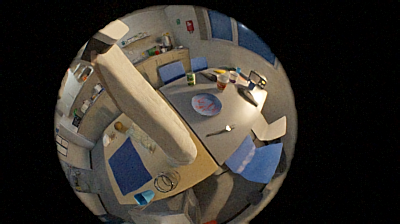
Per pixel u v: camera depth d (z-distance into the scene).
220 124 0.371
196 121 0.410
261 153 0.316
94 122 1.175
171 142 0.084
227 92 0.467
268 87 0.326
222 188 0.649
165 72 0.849
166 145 0.091
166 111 0.118
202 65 0.944
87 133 1.129
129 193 0.267
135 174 0.325
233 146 0.302
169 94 0.560
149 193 0.234
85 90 0.770
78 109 0.751
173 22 0.506
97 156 1.293
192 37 0.753
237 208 0.320
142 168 0.337
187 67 1.583
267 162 0.188
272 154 0.176
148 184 0.294
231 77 0.467
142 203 0.180
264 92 0.389
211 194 0.648
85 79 0.518
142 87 0.059
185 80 0.620
